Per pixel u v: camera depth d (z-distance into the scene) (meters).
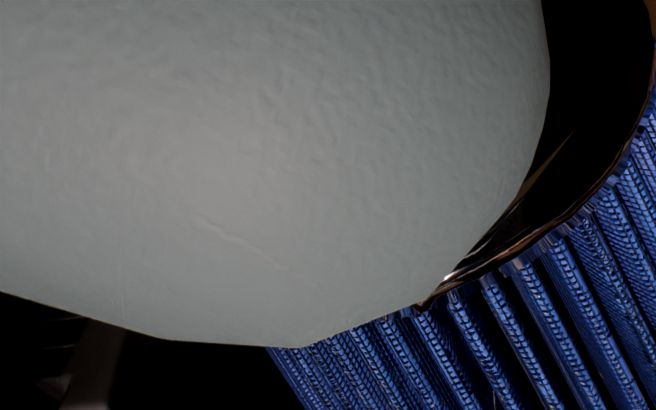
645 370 0.113
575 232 0.097
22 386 0.281
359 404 0.118
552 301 0.096
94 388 0.246
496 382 0.099
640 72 0.101
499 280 0.091
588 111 0.099
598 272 0.099
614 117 0.096
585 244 0.096
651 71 0.102
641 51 0.104
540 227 0.088
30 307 0.329
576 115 0.100
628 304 0.101
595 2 0.120
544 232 0.089
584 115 0.099
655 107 0.103
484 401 0.107
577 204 0.090
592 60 0.108
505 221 0.090
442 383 0.108
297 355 0.114
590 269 0.102
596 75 0.104
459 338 0.105
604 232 0.102
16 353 0.295
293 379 0.132
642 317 0.103
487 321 0.103
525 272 0.092
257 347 0.266
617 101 0.098
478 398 0.105
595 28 0.115
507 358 0.107
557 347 0.100
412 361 0.100
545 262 0.098
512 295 0.108
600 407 0.105
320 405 0.129
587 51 0.111
